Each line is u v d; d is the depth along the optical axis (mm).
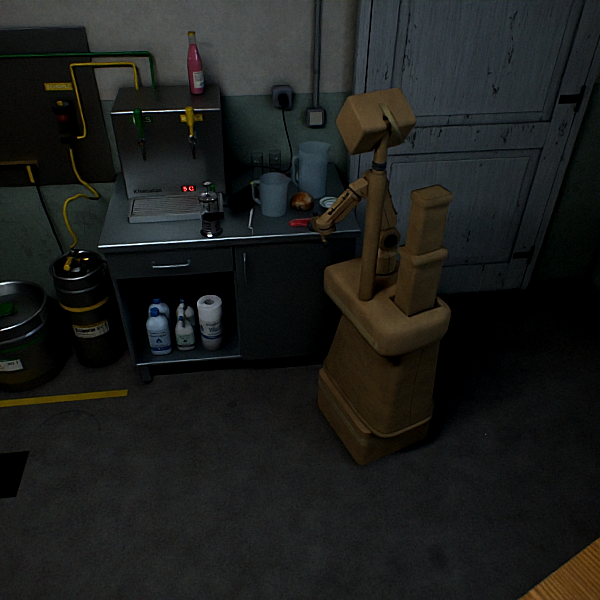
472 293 3344
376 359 2118
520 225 3080
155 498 2279
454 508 2257
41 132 2488
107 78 2397
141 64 2380
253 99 2529
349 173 2751
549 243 3259
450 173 2832
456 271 3220
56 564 2067
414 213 1759
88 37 2291
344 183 2849
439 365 2881
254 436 2523
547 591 1056
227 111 2548
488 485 2340
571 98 2656
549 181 2927
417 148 2715
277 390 2738
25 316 2629
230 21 2322
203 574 2043
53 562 2072
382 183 1708
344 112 1616
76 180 2645
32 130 2478
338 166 2786
